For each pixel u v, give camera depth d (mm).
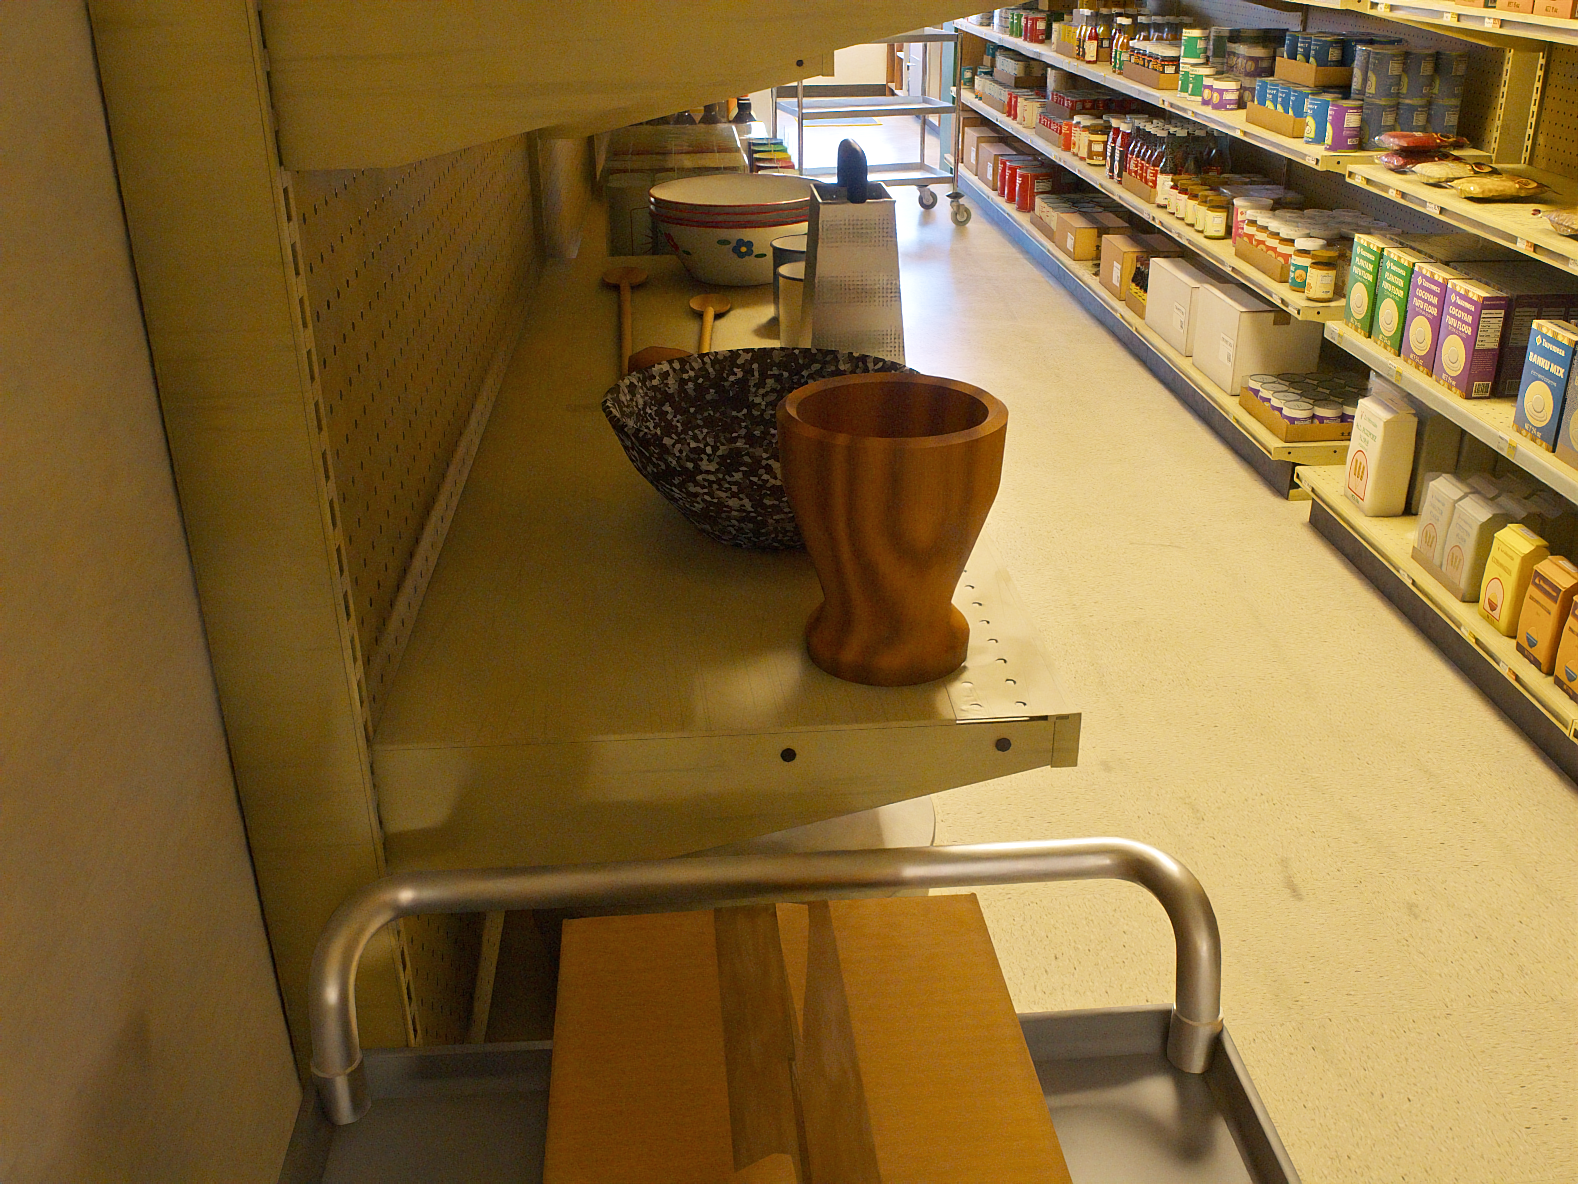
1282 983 2024
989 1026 543
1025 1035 719
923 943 587
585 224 2606
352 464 819
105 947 592
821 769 805
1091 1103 692
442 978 1023
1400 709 2716
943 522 780
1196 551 3396
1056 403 4420
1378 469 3134
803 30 641
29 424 543
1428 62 3273
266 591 721
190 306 658
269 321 664
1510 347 2759
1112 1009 720
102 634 604
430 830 804
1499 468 3163
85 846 577
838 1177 477
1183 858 2298
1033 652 868
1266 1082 1851
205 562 712
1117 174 5002
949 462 763
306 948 815
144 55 611
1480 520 2724
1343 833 2353
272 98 636
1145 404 4406
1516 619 2637
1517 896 2192
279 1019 827
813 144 9426
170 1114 653
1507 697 2676
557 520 1064
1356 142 3329
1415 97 3310
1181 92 4332
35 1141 519
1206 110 4057
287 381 677
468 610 928
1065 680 2835
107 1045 588
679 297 1676
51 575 557
